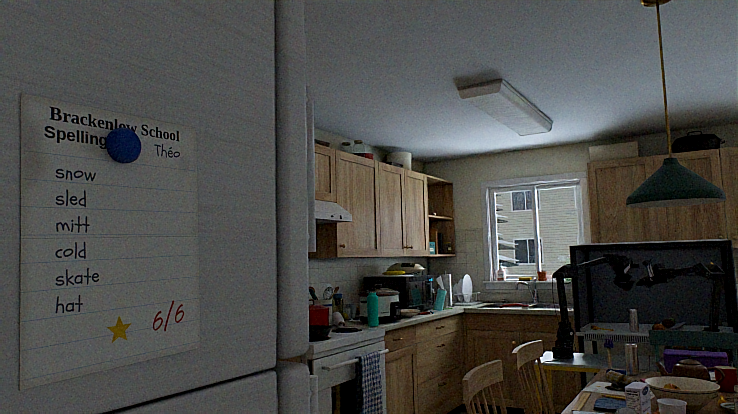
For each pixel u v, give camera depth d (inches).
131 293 18.22
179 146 20.38
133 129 18.77
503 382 183.21
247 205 23.23
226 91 22.70
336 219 141.16
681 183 79.38
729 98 147.03
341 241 151.50
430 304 184.91
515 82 128.71
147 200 19.02
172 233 19.81
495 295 209.81
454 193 222.60
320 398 115.14
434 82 127.14
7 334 14.97
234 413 21.72
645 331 143.91
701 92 140.84
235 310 22.18
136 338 18.25
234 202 22.60
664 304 157.97
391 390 147.31
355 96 136.28
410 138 184.62
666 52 112.29
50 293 15.99
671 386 82.91
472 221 217.71
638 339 137.68
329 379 118.33
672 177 80.92
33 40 16.18
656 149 186.05
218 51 22.49
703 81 131.89
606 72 123.46
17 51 15.77
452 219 221.41
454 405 180.85
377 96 136.75
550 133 182.67
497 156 214.51
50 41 16.60
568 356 134.05
